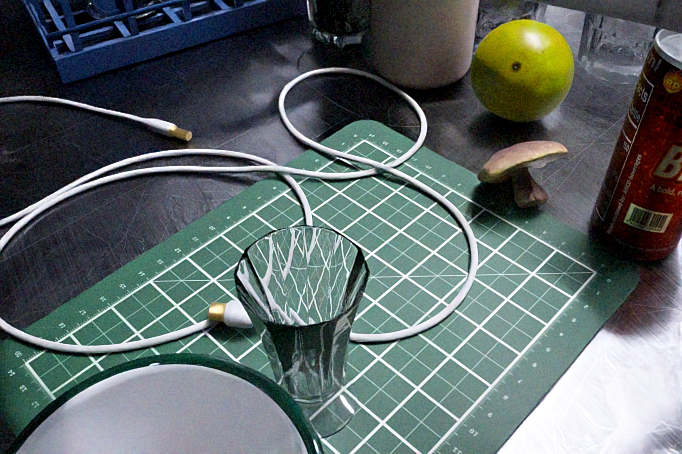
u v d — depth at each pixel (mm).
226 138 470
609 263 376
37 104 506
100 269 383
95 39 576
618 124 476
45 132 479
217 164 450
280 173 432
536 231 395
